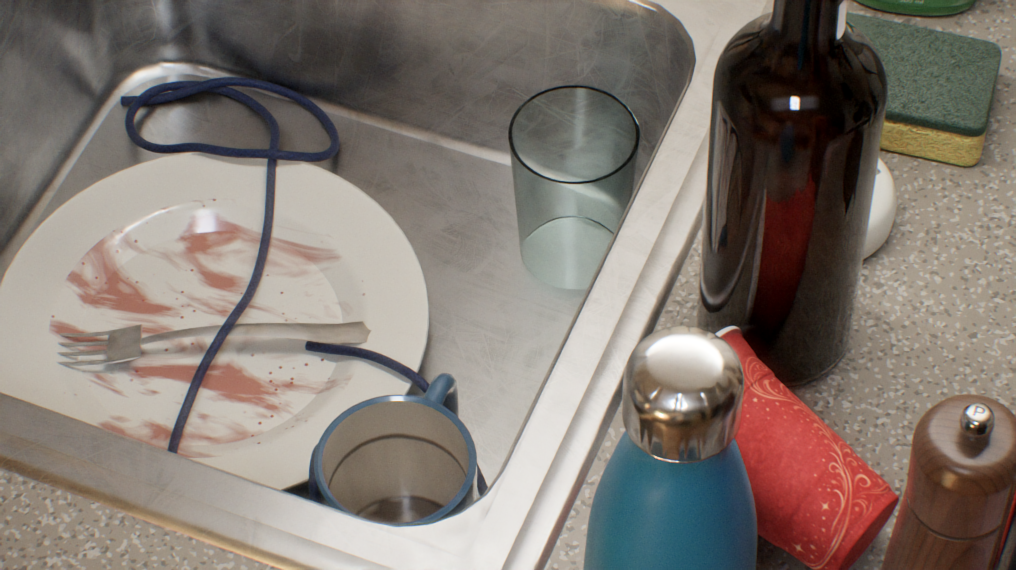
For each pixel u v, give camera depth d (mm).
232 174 1473
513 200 1481
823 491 1111
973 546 1021
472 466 1251
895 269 1255
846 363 1220
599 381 1211
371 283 1424
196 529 1164
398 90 1498
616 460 941
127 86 1541
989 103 1280
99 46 1510
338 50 1493
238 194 1466
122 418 1383
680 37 1359
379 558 1154
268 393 1392
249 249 1455
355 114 1523
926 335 1229
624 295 1245
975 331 1230
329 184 1466
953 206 1279
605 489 952
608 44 1403
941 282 1249
